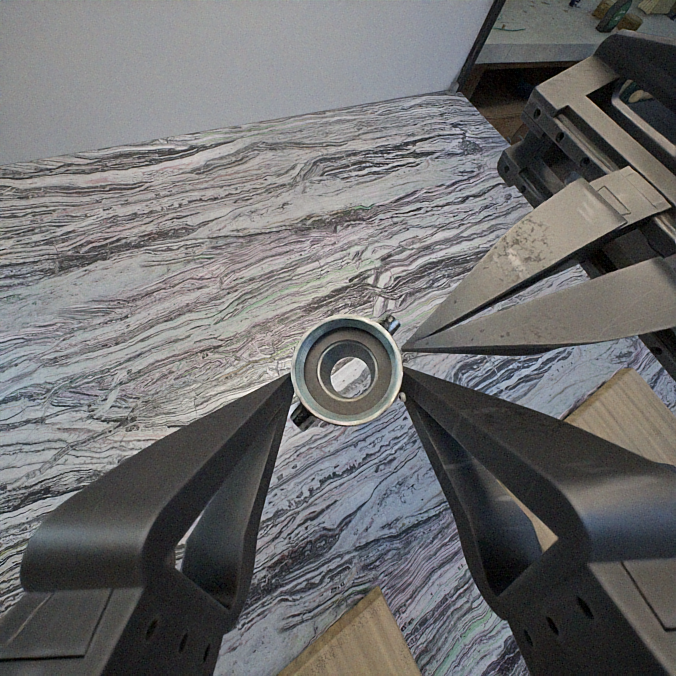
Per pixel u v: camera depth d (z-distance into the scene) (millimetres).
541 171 102
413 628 268
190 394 312
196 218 401
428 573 287
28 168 384
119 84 365
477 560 58
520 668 271
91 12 302
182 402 308
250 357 339
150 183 410
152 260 365
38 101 342
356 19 434
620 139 74
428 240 464
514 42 696
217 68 401
